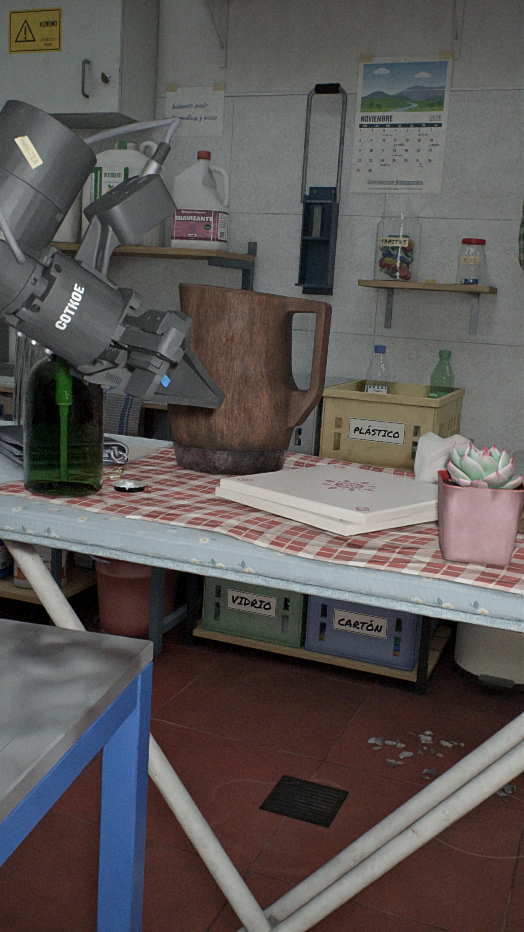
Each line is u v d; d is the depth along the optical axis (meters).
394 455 2.417
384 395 2.399
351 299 2.857
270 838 1.772
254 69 2.869
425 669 2.452
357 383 2.753
